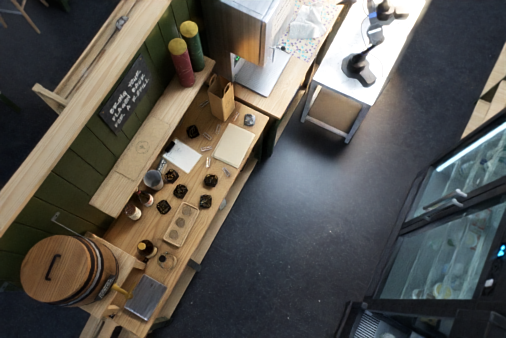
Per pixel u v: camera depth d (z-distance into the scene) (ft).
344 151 12.205
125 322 8.055
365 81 9.873
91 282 6.170
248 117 9.241
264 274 11.159
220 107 8.653
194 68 7.918
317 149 12.232
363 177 11.960
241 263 11.250
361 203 11.729
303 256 11.295
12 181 5.667
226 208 11.246
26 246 6.244
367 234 11.465
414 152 12.176
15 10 13.707
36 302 11.020
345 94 9.974
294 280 11.107
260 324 10.787
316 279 11.112
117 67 6.185
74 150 6.146
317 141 12.308
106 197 7.313
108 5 13.780
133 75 6.607
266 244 11.399
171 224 8.557
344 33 10.441
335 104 12.668
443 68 12.984
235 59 8.915
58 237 6.101
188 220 8.608
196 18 7.834
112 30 7.914
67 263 5.989
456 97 12.686
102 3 13.802
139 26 6.394
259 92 9.509
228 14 7.332
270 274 11.158
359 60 9.827
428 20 13.500
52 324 10.856
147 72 6.975
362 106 12.637
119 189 7.355
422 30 13.396
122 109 6.783
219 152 9.053
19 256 6.212
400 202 11.731
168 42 7.243
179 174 8.941
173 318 10.851
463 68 12.973
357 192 11.826
